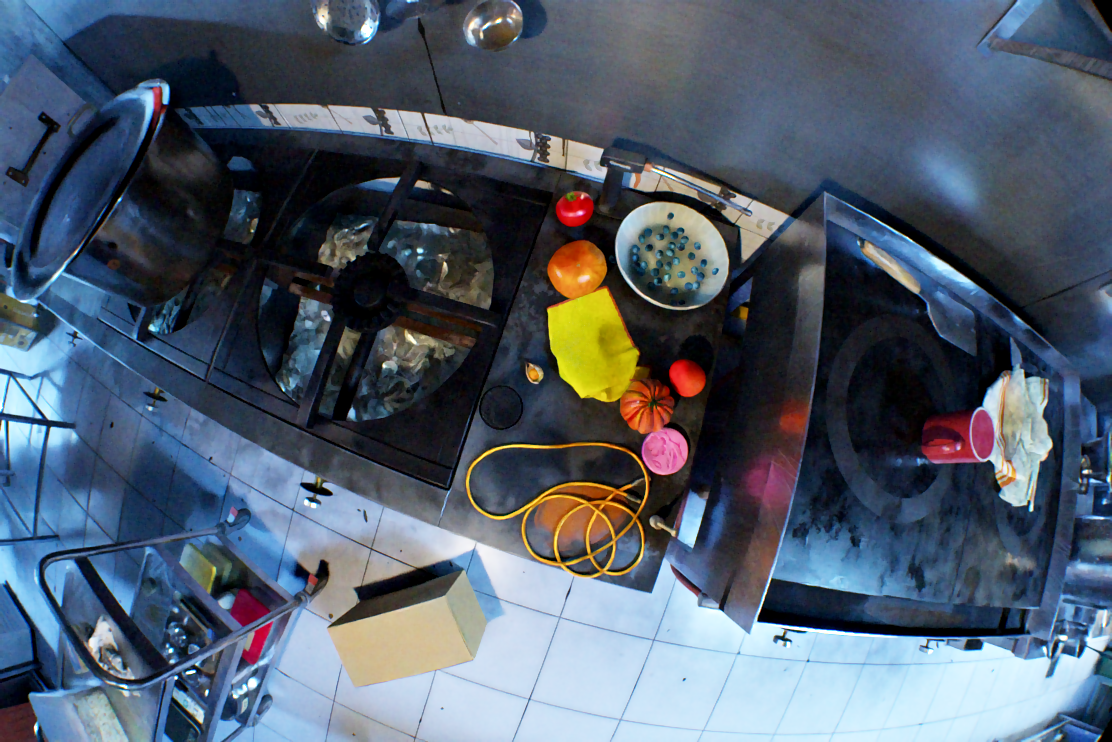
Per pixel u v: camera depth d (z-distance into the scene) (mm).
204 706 672
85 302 743
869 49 305
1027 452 427
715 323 710
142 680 407
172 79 644
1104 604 243
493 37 429
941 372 486
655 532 642
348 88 670
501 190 761
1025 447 422
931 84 293
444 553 1198
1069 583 350
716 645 1126
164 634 694
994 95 241
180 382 694
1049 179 265
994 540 427
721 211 748
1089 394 531
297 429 676
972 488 449
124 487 1215
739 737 1045
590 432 675
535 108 638
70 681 422
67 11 315
